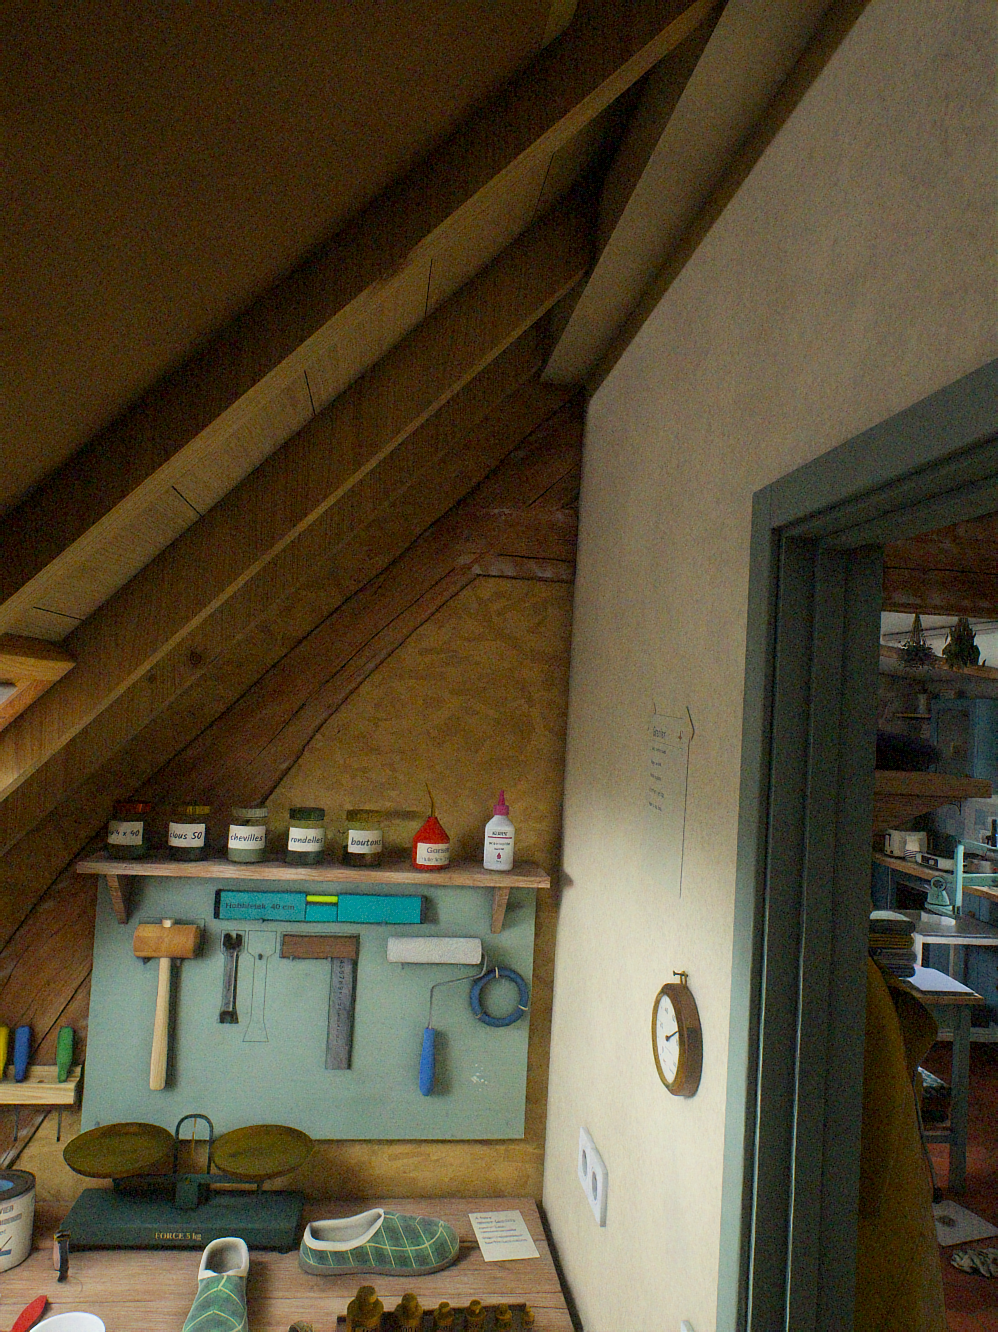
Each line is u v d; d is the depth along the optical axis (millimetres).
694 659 1130
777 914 876
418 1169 1807
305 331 782
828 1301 870
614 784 1473
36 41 404
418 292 1240
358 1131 1767
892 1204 973
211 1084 1737
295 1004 1760
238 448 1198
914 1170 990
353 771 1818
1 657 1032
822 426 827
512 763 1856
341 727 1818
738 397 1036
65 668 1257
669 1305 1082
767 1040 871
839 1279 872
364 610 1825
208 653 1687
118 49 442
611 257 1354
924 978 3794
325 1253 1535
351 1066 1769
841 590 884
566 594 1881
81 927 1741
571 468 1883
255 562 1320
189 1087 1732
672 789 1180
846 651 893
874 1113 956
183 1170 1754
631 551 1454
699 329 1186
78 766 1653
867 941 886
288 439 1330
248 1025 1748
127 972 1725
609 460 1640
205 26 473
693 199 1190
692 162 1111
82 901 1743
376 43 601
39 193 480
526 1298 1507
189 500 1218
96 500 756
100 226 539
